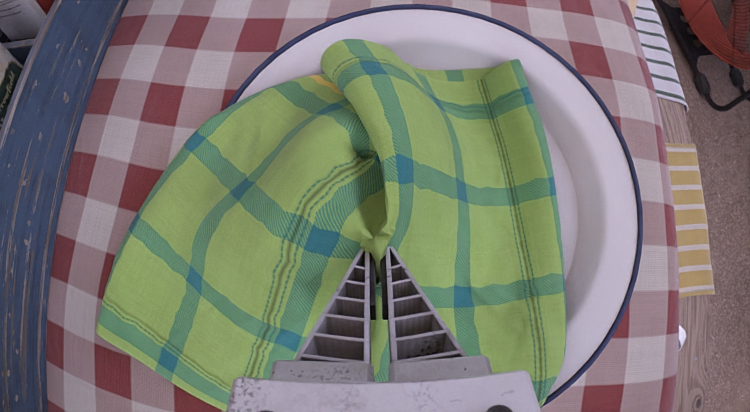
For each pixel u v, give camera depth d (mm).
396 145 178
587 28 305
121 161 247
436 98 251
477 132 257
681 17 1356
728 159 1126
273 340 179
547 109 264
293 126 208
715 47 1146
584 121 254
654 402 198
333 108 206
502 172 250
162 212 200
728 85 1250
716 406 810
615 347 217
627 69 291
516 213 239
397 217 168
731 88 1246
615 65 292
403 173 175
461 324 202
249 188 187
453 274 209
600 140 249
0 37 225
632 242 223
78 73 244
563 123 259
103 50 274
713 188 1082
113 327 182
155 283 195
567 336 204
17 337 164
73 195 235
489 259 222
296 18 295
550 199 232
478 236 224
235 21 292
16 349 160
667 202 251
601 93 284
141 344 187
